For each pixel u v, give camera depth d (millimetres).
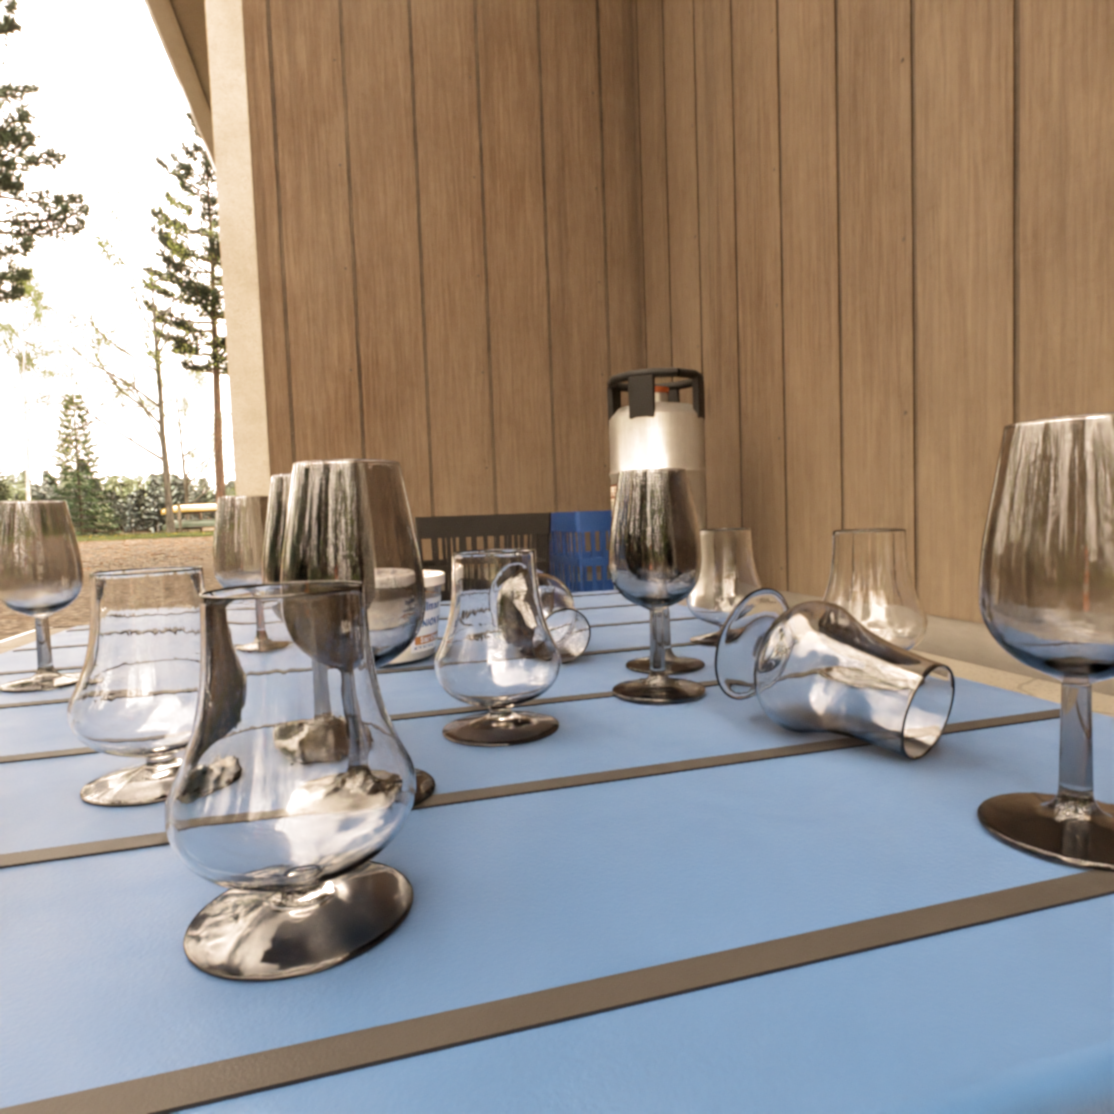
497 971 204
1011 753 364
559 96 2347
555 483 2409
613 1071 166
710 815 303
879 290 1344
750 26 1716
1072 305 987
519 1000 190
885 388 1342
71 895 256
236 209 2104
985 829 281
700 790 331
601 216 2404
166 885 261
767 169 1678
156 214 29267
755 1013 184
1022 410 1069
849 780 336
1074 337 987
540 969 205
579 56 2359
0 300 23524
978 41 1110
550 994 192
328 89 2158
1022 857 258
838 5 1413
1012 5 1051
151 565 5259
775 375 1689
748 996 190
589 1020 183
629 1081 163
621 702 489
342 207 2184
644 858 268
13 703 545
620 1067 167
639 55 2353
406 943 220
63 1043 182
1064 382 1004
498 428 2344
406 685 562
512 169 2317
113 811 331
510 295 2335
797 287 1589
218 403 31380
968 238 1146
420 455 2281
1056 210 1002
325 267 2179
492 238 2310
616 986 194
